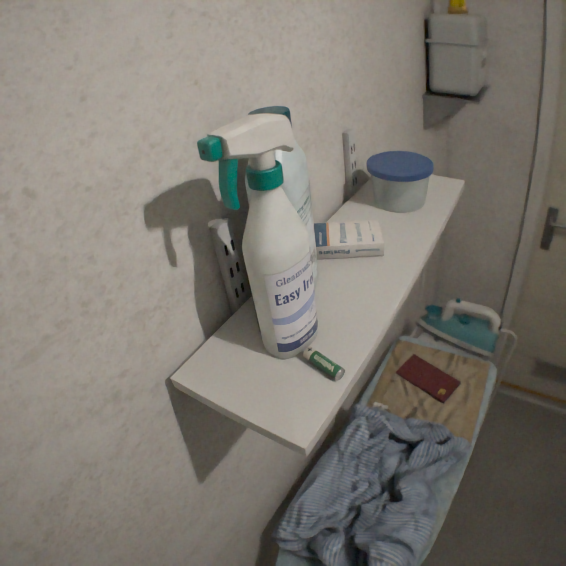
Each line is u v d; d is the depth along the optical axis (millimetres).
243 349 470
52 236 302
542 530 1337
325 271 566
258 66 452
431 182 746
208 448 574
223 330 499
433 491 839
